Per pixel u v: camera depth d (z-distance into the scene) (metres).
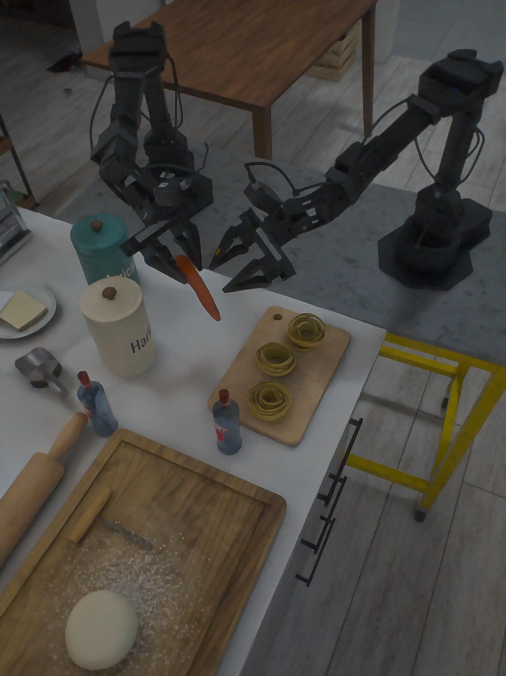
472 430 1.262
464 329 1.112
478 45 3.743
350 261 1.245
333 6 2.316
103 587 0.722
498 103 3.258
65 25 4.066
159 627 0.691
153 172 1.340
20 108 3.356
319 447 0.876
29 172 2.928
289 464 0.859
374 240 1.288
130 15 3.454
